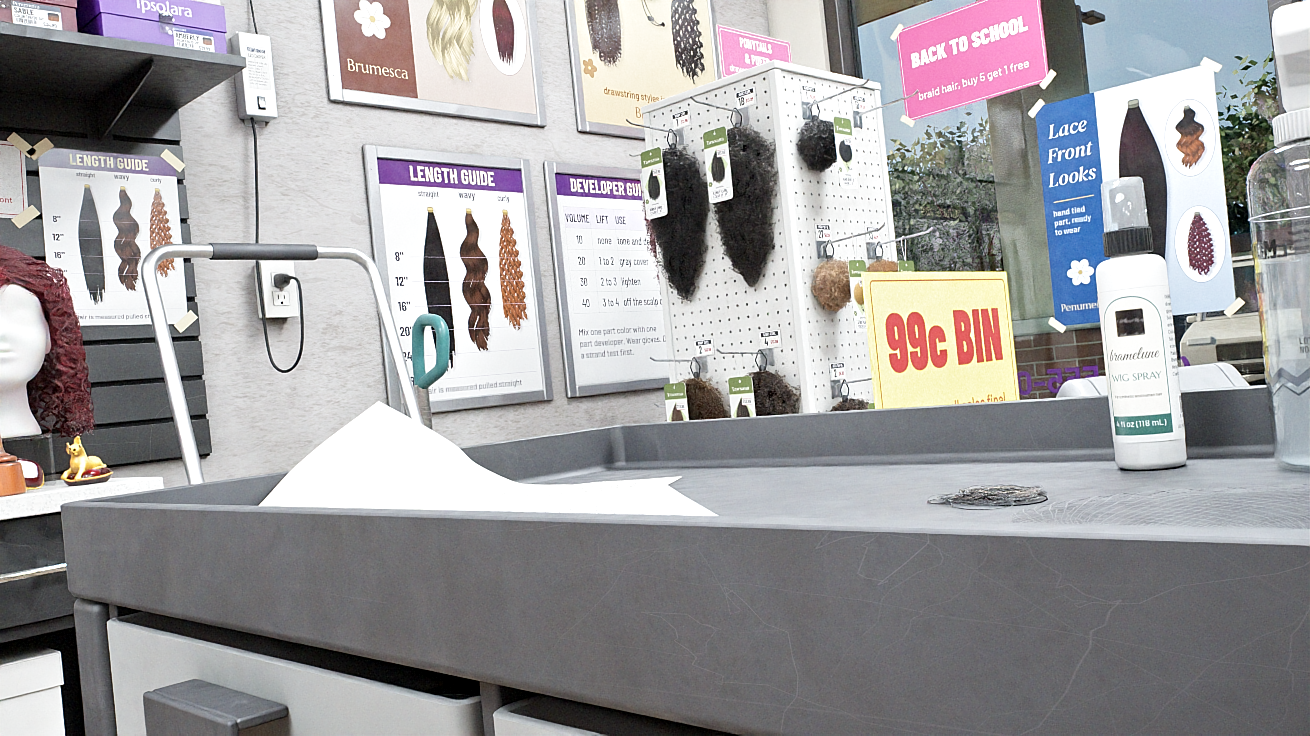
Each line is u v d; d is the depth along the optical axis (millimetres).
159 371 2045
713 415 2226
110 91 1947
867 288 998
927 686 251
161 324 1794
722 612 294
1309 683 195
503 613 363
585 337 2833
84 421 1755
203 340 2129
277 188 2264
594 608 331
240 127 2217
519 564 356
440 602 389
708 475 861
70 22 1711
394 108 2475
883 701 260
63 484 1697
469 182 2608
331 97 2358
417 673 788
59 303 1681
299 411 2259
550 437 975
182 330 2079
